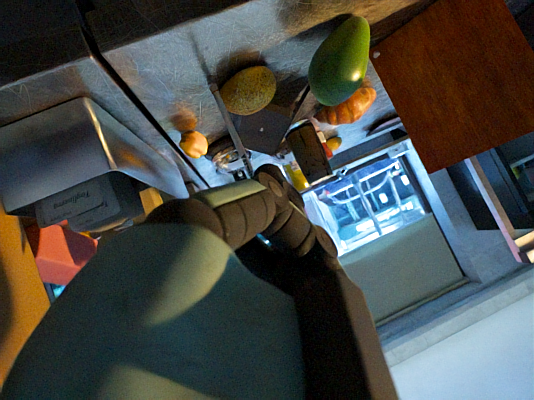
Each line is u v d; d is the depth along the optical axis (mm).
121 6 234
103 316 57
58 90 246
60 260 512
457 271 3025
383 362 64
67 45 227
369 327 70
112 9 233
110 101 288
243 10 248
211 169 667
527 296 2852
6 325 289
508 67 342
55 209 250
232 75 336
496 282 2863
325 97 328
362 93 546
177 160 521
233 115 440
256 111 371
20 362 55
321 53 315
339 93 320
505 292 2855
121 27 232
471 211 2874
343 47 305
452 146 385
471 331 2702
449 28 367
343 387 56
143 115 338
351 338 62
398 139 2714
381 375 60
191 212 83
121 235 72
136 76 270
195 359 58
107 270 64
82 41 228
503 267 2888
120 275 63
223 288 69
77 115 259
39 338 56
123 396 50
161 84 296
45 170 252
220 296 67
